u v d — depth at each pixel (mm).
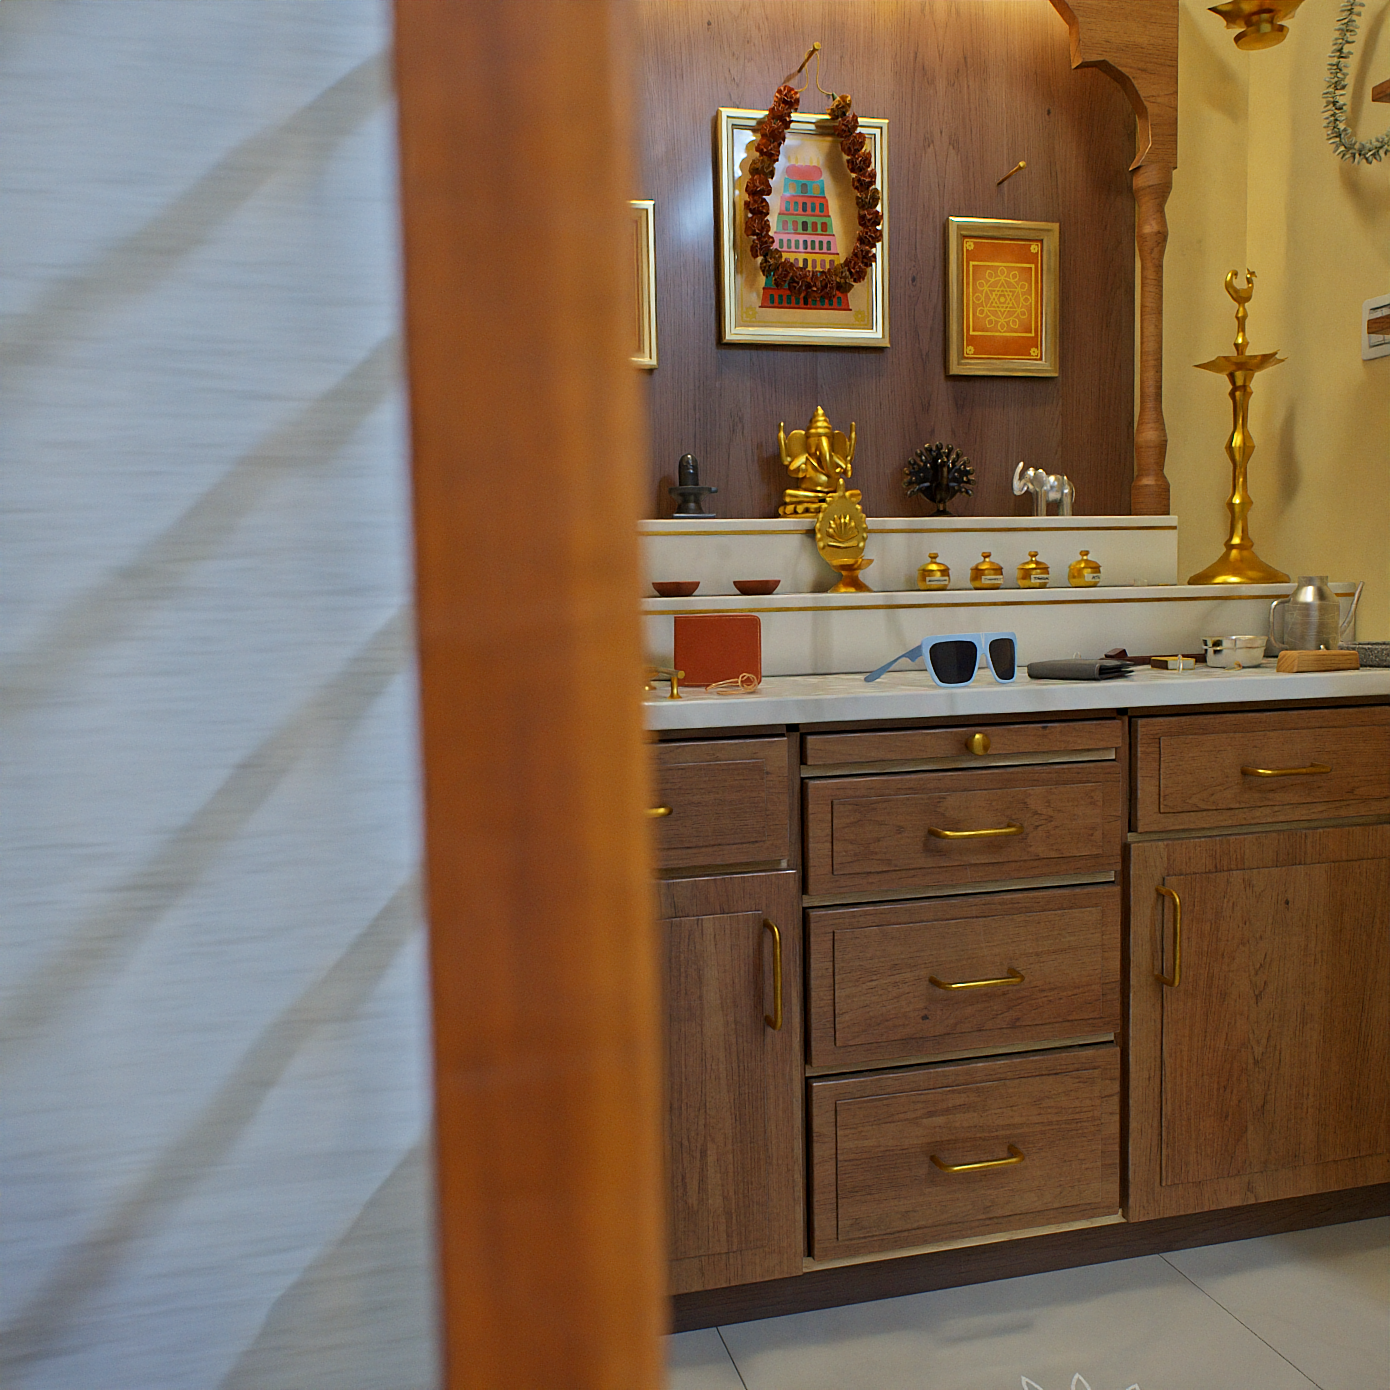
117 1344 702
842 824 1470
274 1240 718
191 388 676
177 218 668
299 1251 722
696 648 1610
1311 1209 1756
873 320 2014
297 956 710
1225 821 1599
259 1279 718
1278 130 2112
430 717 160
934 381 2061
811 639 1774
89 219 658
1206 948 1601
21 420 657
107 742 678
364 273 693
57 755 673
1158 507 2049
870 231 1946
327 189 685
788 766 1472
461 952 162
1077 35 1978
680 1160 1451
